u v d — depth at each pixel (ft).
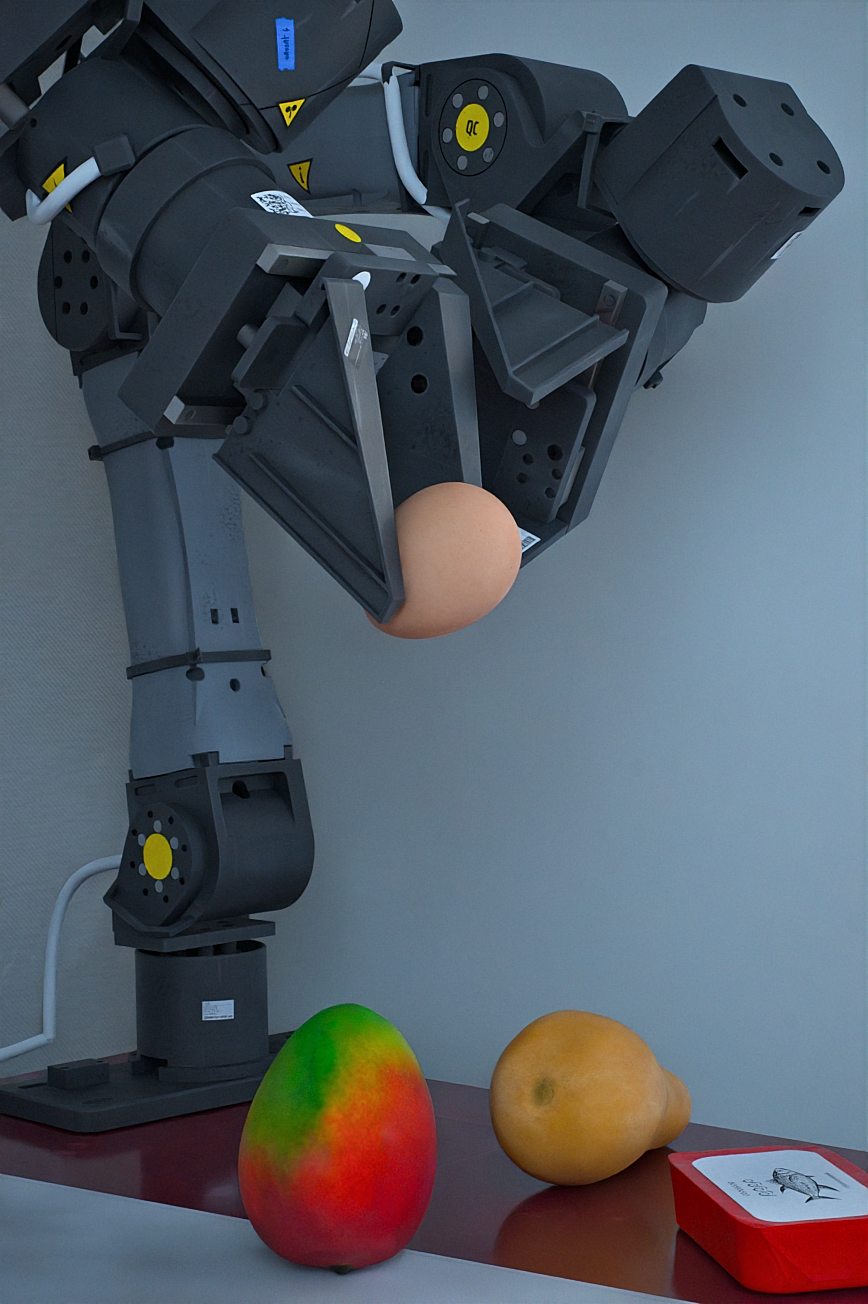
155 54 2.664
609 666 4.018
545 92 3.120
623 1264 2.813
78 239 3.722
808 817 3.772
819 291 3.725
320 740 4.465
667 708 3.943
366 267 2.451
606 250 3.038
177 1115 3.616
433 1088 3.786
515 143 3.106
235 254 2.413
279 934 4.554
